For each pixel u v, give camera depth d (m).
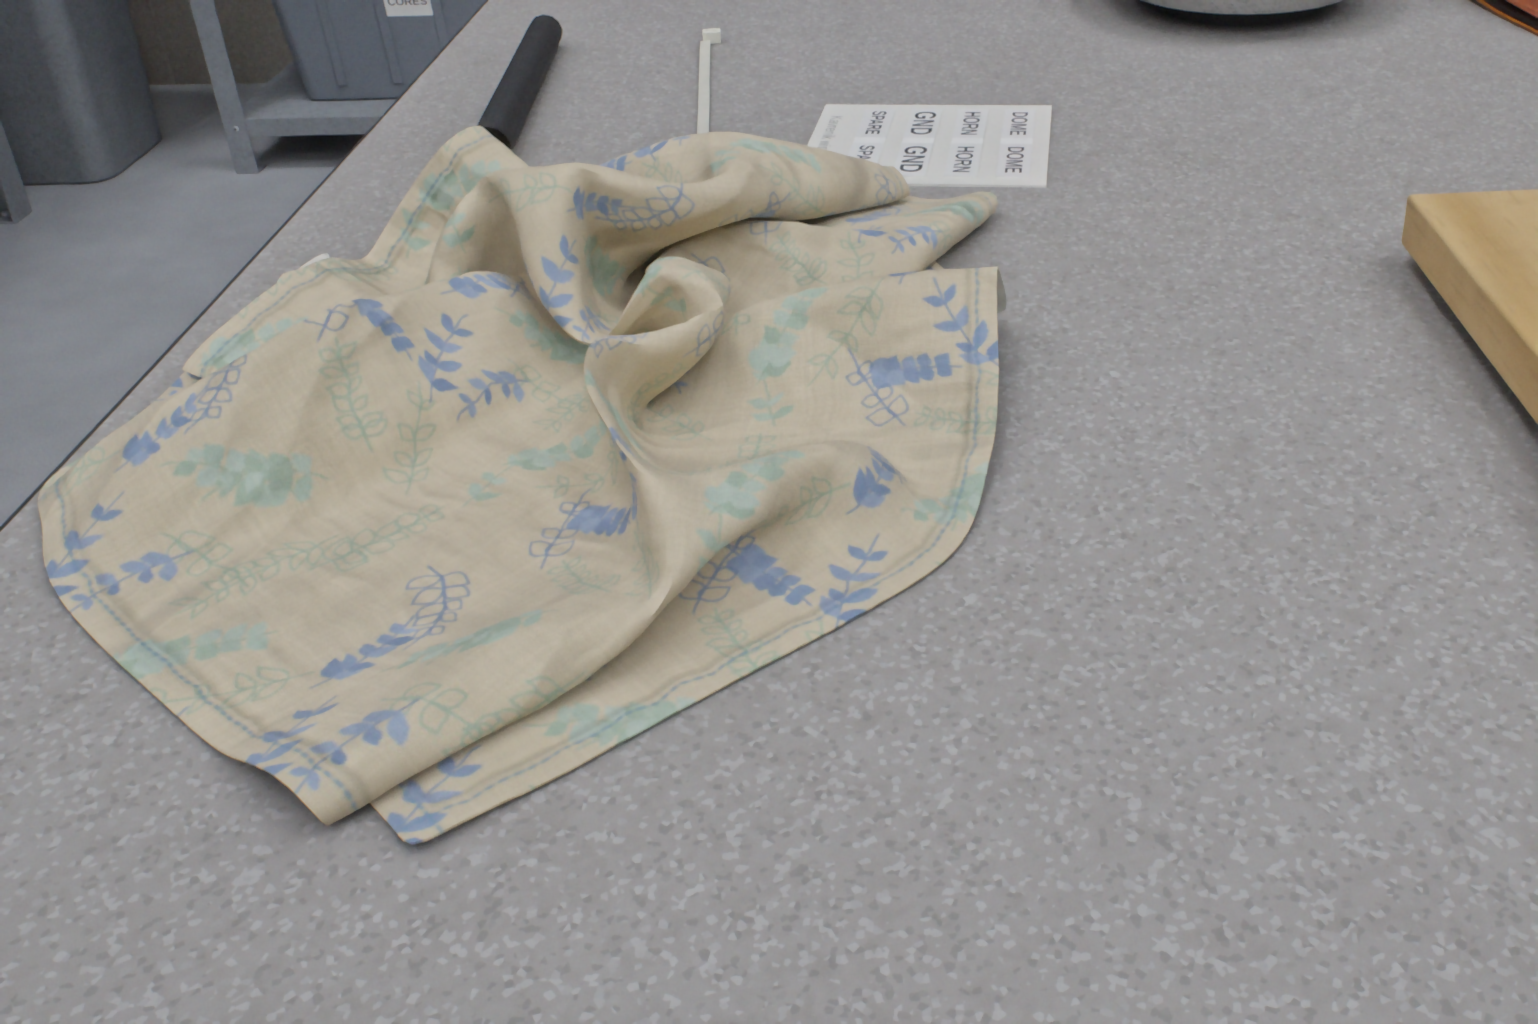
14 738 0.327
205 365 0.455
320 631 0.351
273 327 0.466
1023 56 0.718
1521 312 0.422
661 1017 0.259
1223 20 0.749
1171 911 0.275
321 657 0.343
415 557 0.374
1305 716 0.317
